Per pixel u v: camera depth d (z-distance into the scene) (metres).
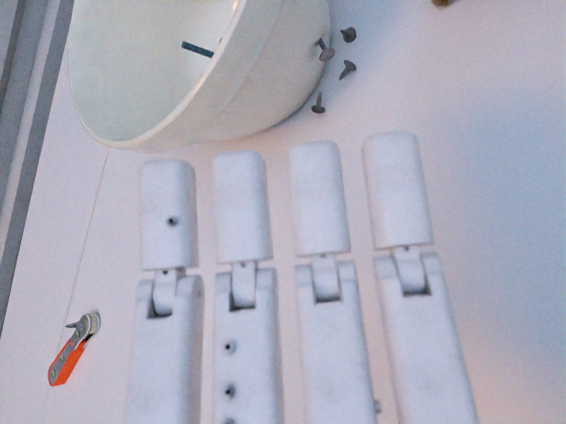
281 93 0.226
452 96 0.215
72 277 0.491
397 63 0.238
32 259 0.581
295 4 0.191
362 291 0.239
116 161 0.446
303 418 0.257
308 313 0.088
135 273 0.400
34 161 0.644
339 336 0.085
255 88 0.203
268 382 0.083
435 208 0.216
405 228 0.092
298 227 0.096
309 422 0.079
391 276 0.091
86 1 0.277
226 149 0.329
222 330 0.089
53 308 0.519
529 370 0.181
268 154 0.298
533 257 0.185
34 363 0.543
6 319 0.631
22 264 0.606
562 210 0.179
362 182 0.246
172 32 0.311
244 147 0.315
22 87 0.610
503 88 0.199
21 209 0.654
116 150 0.448
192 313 0.094
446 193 0.213
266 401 0.082
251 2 0.162
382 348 0.228
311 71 0.241
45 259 0.550
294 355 0.266
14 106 0.610
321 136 0.269
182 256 0.097
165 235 0.098
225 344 0.086
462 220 0.206
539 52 0.190
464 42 0.214
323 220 0.094
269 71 0.201
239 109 0.210
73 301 0.483
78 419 0.449
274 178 0.292
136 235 0.405
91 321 0.428
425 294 0.093
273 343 0.088
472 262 0.201
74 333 0.444
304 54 0.219
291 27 0.195
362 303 0.238
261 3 0.166
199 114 0.188
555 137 0.183
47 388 0.509
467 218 0.205
